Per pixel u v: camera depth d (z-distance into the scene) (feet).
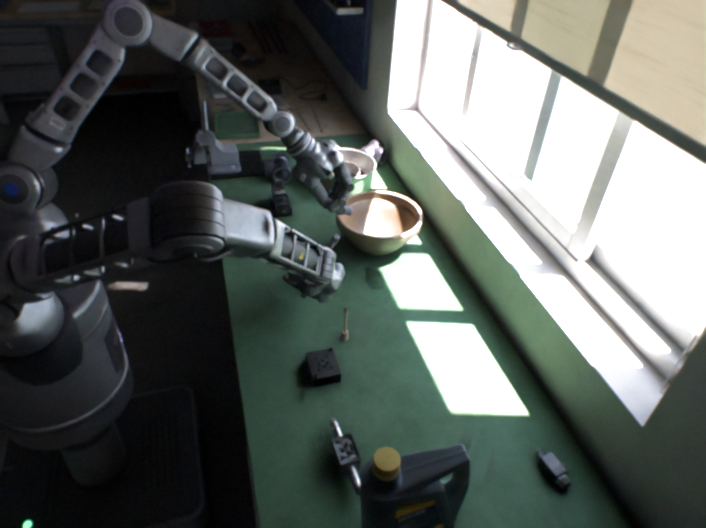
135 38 4.081
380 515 2.996
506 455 3.985
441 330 4.983
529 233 5.193
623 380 3.792
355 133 8.252
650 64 3.236
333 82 10.152
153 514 5.387
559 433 4.154
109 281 9.517
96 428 4.704
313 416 4.186
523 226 5.285
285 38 11.980
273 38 11.737
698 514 3.148
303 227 6.207
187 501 5.505
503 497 3.727
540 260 4.859
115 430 5.485
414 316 5.115
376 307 5.193
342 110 8.930
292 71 10.315
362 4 7.611
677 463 3.251
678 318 3.805
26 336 3.571
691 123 3.019
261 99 4.744
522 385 4.511
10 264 3.048
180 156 13.277
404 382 4.485
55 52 13.619
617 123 3.936
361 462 3.893
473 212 5.450
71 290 4.245
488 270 5.233
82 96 4.170
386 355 4.713
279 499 3.651
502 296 5.036
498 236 5.132
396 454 2.901
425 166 6.401
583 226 4.454
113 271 3.073
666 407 3.275
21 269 3.011
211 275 9.758
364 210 6.124
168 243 2.674
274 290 5.327
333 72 10.050
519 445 4.057
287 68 10.437
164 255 2.879
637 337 4.012
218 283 9.593
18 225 4.203
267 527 3.500
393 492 2.925
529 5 4.298
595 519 3.630
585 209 4.401
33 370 3.874
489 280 5.241
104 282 9.490
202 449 6.357
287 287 5.370
